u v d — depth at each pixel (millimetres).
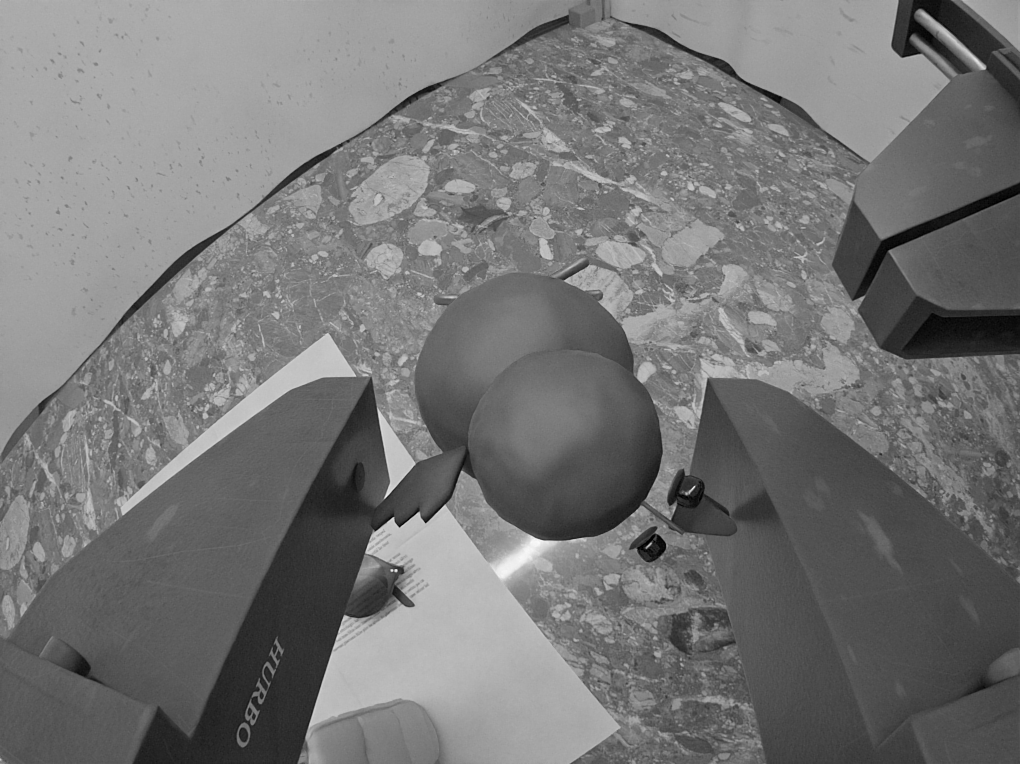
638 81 581
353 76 540
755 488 70
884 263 82
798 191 483
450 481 90
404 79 600
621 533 379
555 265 481
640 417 71
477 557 386
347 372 465
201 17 376
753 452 73
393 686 353
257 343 495
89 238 454
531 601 368
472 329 96
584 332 96
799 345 417
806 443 75
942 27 92
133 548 56
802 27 446
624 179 514
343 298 500
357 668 362
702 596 352
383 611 378
